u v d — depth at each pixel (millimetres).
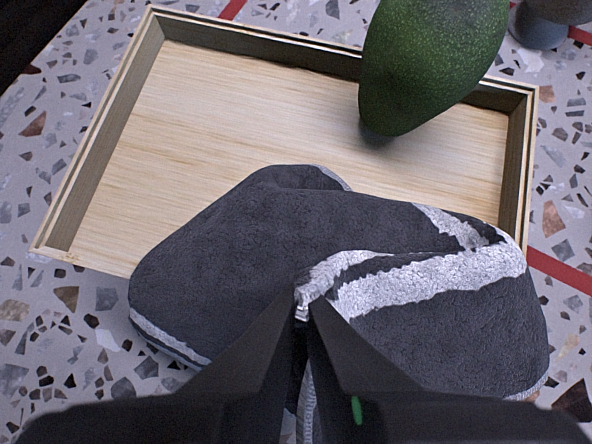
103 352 310
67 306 321
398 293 145
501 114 231
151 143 227
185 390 68
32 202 351
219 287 167
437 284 143
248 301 168
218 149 225
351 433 64
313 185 204
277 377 87
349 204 178
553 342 310
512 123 223
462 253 142
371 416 51
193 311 170
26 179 358
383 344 147
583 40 402
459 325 145
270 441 82
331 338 86
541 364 152
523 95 214
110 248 207
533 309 153
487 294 143
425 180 218
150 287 170
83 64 397
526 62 394
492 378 145
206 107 234
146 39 230
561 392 298
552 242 335
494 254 141
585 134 368
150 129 229
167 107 234
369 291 147
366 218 178
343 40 404
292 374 181
